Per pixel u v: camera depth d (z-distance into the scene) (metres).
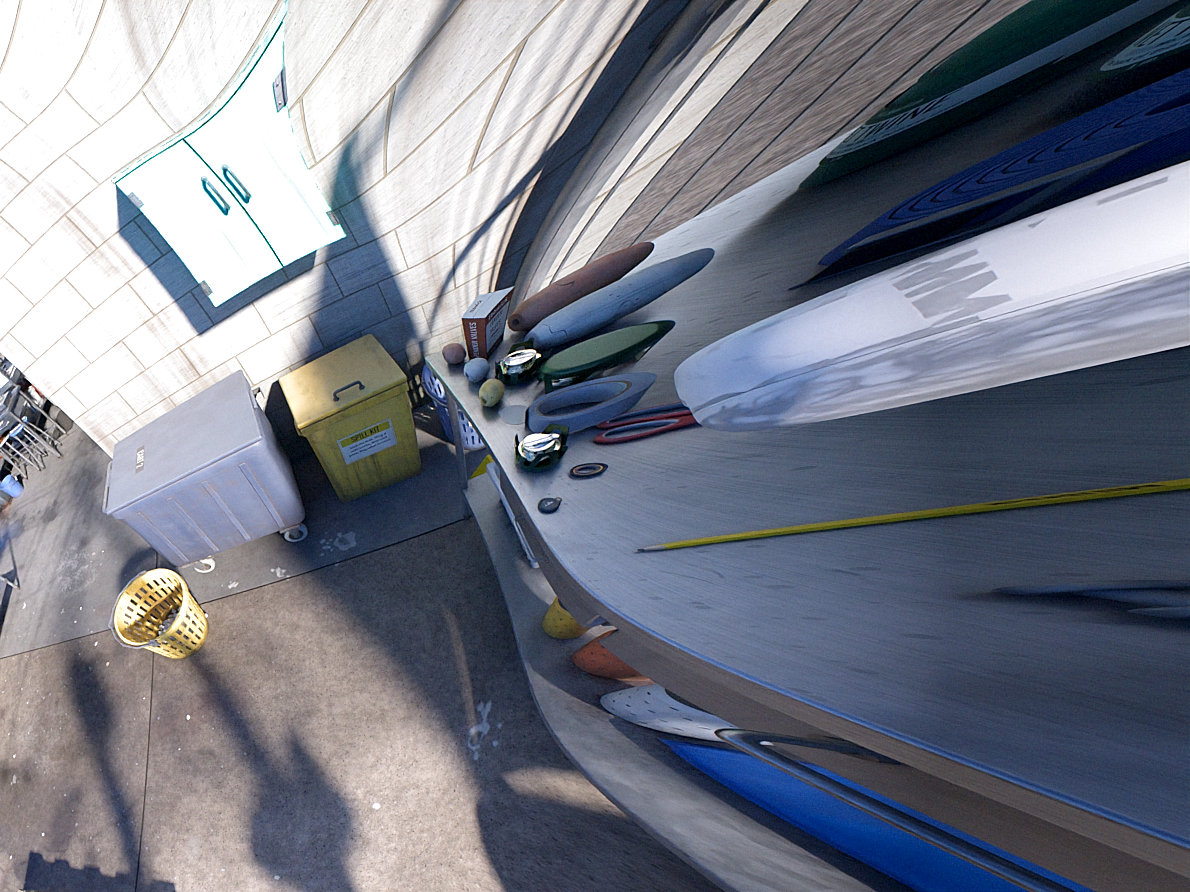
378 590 1.569
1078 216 0.244
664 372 0.518
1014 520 0.371
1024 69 0.509
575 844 0.704
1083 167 0.451
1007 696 0.338
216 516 1.868
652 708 0.585
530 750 0.810
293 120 0.867
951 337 0.249
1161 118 0.453
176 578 2.065
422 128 0.850
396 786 1.160
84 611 3.015
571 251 0.914
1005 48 0.506
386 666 1.407
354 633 1.572
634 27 0.799
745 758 0.576
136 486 1.888
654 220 0.816
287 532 1.950
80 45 0.821
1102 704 0.330
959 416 0.407
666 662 0.433
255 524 1.865
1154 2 0.494
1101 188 0.458
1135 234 0.239
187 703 2.022
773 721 0.400
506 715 0.915
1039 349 0.243
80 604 3.093
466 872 0.790
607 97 0.842
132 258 1.506
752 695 0.373
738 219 0.582
